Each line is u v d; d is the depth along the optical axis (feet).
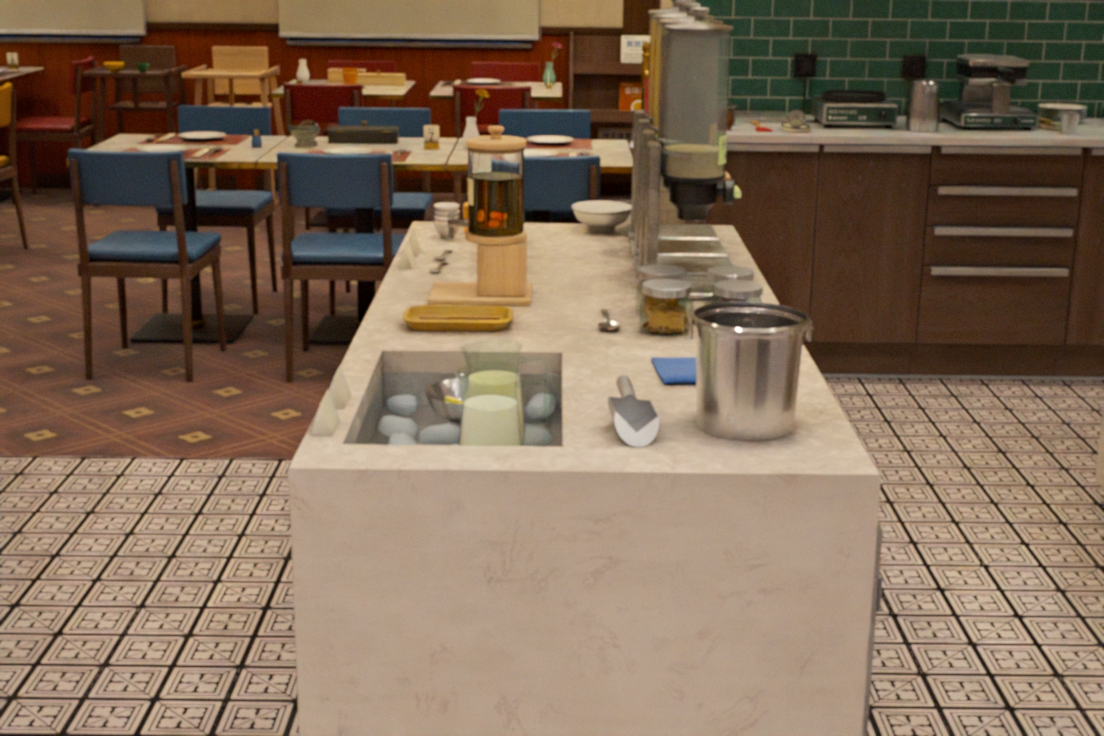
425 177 21.842
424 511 6.713
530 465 6.718
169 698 10.528
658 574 6.797
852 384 18.117
